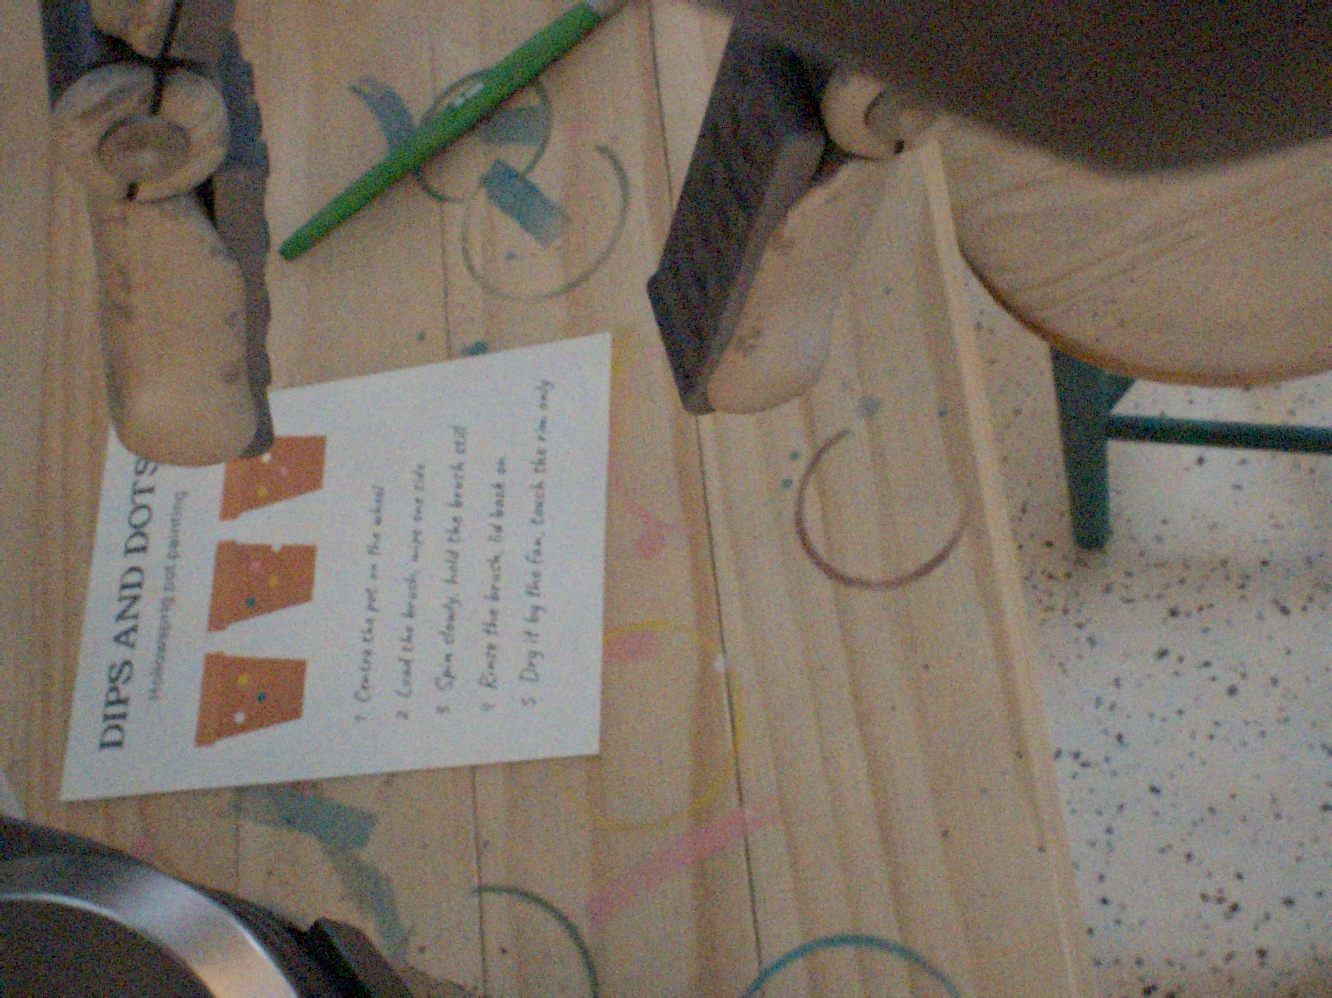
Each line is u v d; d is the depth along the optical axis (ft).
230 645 2.260
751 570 2.028
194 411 0.521
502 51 2.425
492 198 2.346
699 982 1.892
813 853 1.892
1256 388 4.493
